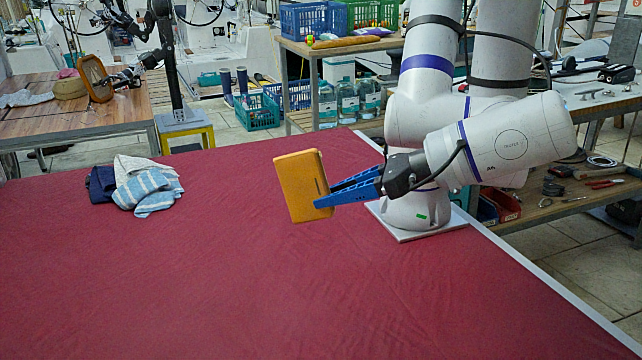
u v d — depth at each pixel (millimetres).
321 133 1934
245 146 1832
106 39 7292
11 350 923
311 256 1165
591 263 2306
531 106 650
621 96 1904
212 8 7771
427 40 839
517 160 660
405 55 864
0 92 2816
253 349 901
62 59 6351
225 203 1424
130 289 1075
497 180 1130
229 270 1125
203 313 995
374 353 882
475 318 956
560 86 2064
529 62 1051
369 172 790
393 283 1062
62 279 1117
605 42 3469
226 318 979
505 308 979
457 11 869
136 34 2813
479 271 1091
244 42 6934
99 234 1290
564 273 2243
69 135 2188
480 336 912
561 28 5943
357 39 3087
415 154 732
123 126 2256
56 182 1595
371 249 1183
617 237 2497
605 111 1869
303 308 998
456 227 1249
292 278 1089
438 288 1042
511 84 1049
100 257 1192
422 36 846
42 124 2263
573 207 2040
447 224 1254
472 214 1802
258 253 1184
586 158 2428
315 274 1100
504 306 985
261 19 7405
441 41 838
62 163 3626
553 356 865
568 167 2312
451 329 931
